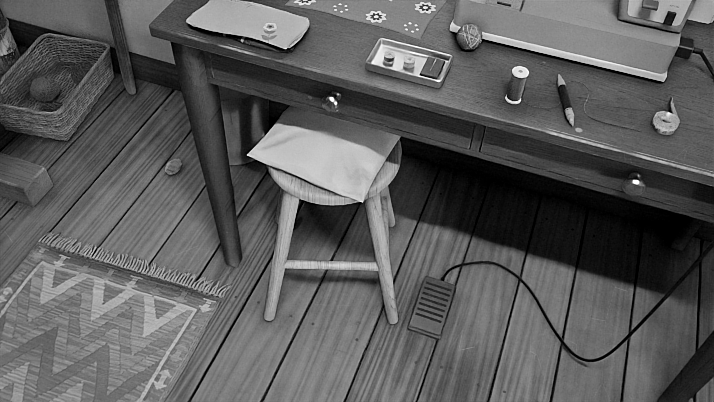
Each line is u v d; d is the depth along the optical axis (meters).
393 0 1.229
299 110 1.391
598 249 1.807
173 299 1.662
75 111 2.007
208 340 1.595
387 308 1.600
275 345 1.592
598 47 1.079
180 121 2.092
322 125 1.347
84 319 1.618
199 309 1.645
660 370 1.577
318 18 1.186
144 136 2.043
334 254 1.785
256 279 1.712
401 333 1.621
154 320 1.622
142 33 2.056
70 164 1.959
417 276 1.732
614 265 1.773
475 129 1.110
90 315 1.626
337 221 1.846
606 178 1.082
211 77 1.252
